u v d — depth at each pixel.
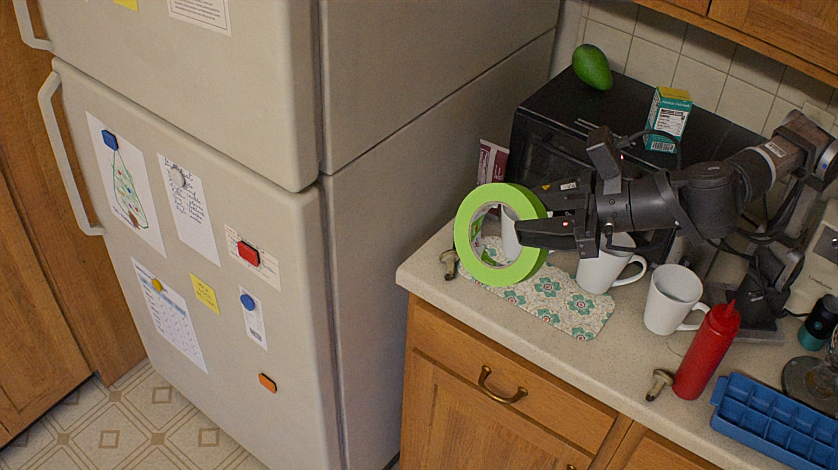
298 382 1.216
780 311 1.054
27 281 1.502
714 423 0.919
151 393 1.957
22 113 1.318
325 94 0.837
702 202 0.667
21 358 1.573
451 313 1.123
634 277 1.109
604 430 1.049
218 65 0.825
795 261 0.947
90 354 1.829
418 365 1.290
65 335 1.687
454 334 1.159
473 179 1.349
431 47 0.988
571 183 0.778
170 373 1.793
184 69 0.881
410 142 1.068
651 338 1.063
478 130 1.263
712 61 1.221
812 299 1.099
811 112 1.130
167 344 1.647
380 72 0.909
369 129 0.952
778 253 0.971
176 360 1.674
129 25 0.916
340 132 0.896
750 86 1.195
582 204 0.771
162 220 1.214
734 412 0.947
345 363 1.237
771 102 1.183
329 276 1.066
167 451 1.813
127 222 1.351
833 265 1.039
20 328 1.536
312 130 0.843
